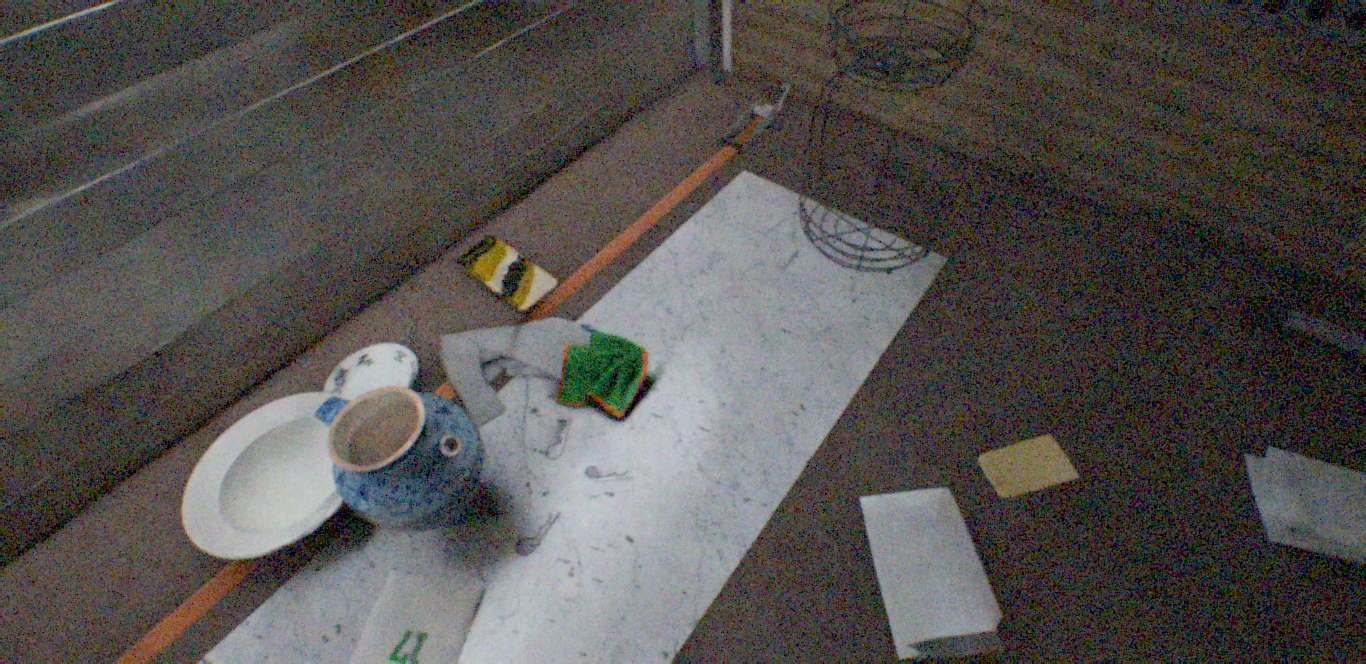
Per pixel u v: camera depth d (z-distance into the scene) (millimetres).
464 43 949
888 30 1169
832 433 856
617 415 876
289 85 777
